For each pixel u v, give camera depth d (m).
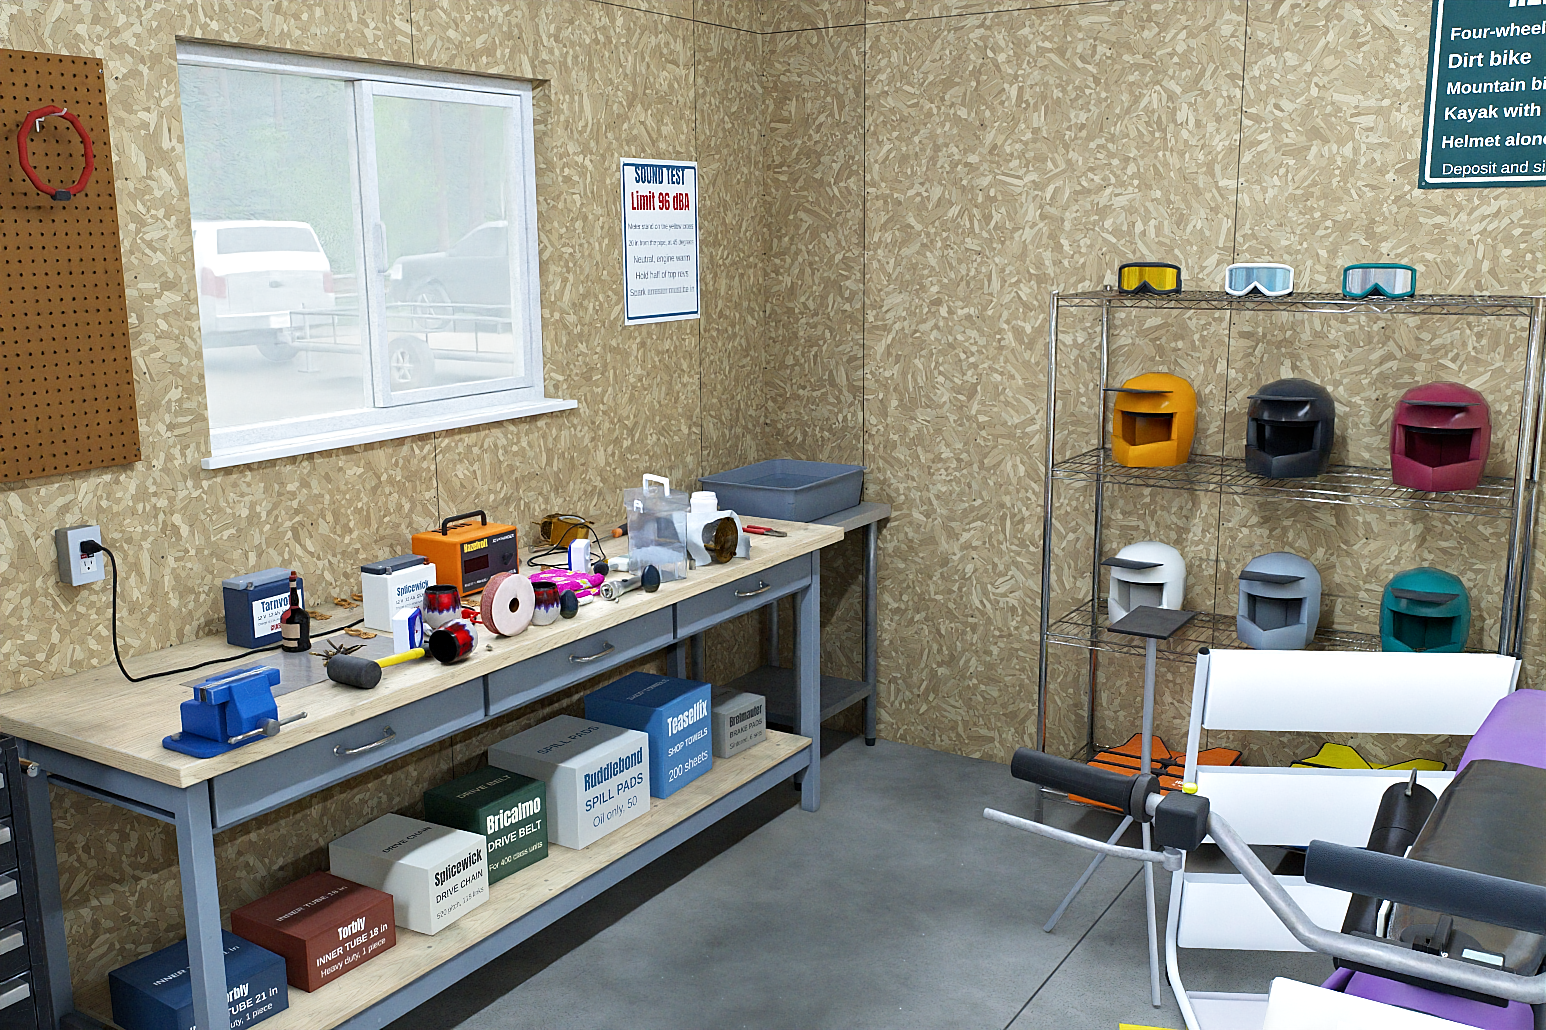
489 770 3.633
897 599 4.968
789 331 5.013
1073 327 4.459
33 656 2.885
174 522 3.129
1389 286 3.646
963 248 4.610
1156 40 4.174
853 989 3.428
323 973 2.986
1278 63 4.008
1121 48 4.232
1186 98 4.157
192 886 2.555
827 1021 3.291
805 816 4.438
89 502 2.955
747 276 4.943
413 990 3.055
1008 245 4.526
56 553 2.905
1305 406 3.842
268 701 2.514
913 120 4.625
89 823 3.027
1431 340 3.921
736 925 3.749
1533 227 3.745
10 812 2.391
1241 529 4.289
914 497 4.862
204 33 3.072
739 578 3.964
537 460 4.116
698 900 3.890
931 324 4.717
